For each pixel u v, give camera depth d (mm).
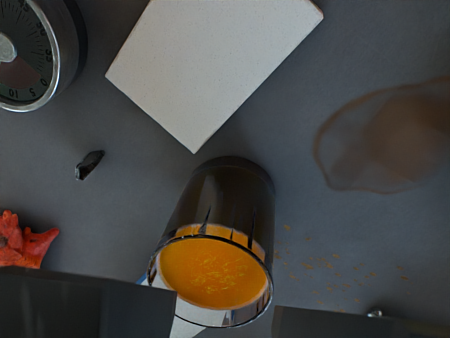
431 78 204
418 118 217
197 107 234
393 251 275
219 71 218
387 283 293
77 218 337
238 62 212
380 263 284
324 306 325
